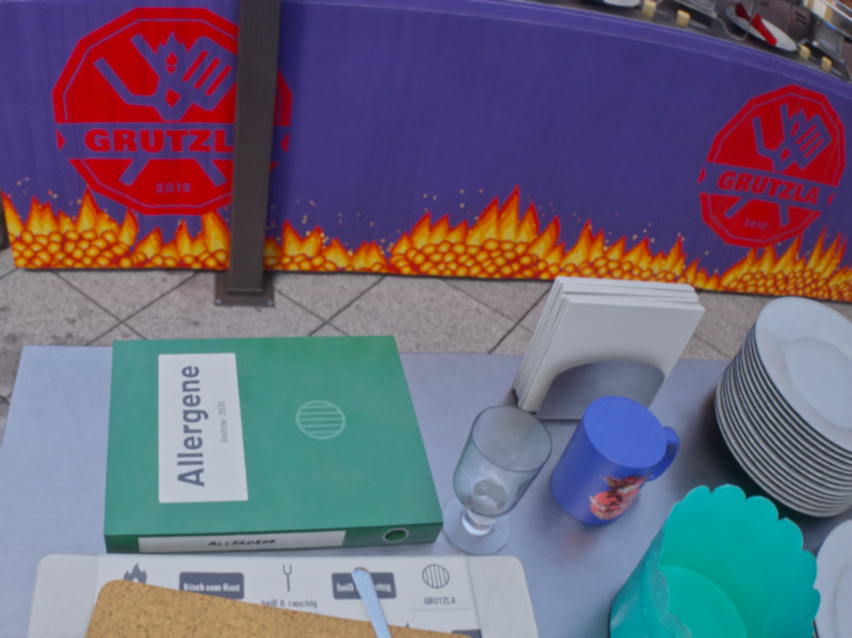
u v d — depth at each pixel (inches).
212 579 27.25
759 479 30.09
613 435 27.82
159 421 31.32
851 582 25.25
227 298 88.02
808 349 30.47
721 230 84.05
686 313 29.12
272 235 86.59
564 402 32.47
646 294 29.35
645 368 30.88
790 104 70.33
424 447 30.64
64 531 29.35
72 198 83.02
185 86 73.68
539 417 33.21
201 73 72.71
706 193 80.13
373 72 72.21
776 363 29.19
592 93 72.38
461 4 66.75
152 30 69.43
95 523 29.63
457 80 72.51
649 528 29.53
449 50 70.25
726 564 26.75
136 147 78.61
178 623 25.92
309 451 30.43
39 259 88.93
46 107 75.14
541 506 30.36
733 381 31.81
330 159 79.33
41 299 87.99
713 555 27.01
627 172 79.12
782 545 24.28
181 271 91.66
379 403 32.16
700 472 31.44
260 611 26.28
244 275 86.48
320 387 32.71
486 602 26.64
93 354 35.67
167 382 32.74
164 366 33.35
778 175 77.52
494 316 87.57
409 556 27.94
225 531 27.93
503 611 26.38
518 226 84.96
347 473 29.74
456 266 89.47
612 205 82.41
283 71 72.37
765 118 72.08
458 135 76.90
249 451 30.39
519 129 75.95
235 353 33.95
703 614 26.58
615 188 80.78
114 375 32.95
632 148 76.87
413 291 90.13
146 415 31.51
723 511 25.71
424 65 71.47
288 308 87.65
